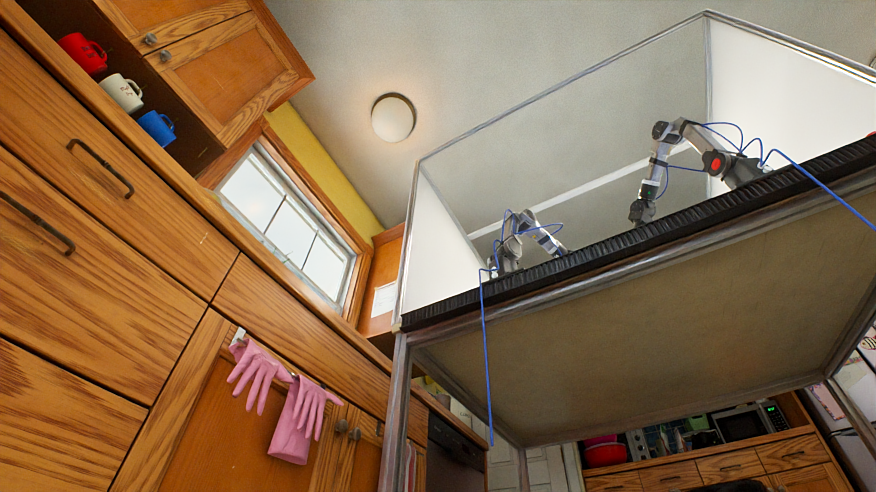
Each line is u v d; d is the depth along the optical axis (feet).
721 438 6.543
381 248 7.895
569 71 6.103
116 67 3.005
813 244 2.248
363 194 8.190
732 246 2.297
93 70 2.627
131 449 1.444
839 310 2.801
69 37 2.470
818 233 2.174
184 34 3.463
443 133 7.074
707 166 2.595
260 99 4.372
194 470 1.685
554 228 8.723
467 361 3.480
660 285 2.609
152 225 1.855
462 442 4.774
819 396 5.244
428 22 5.650
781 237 2.217
